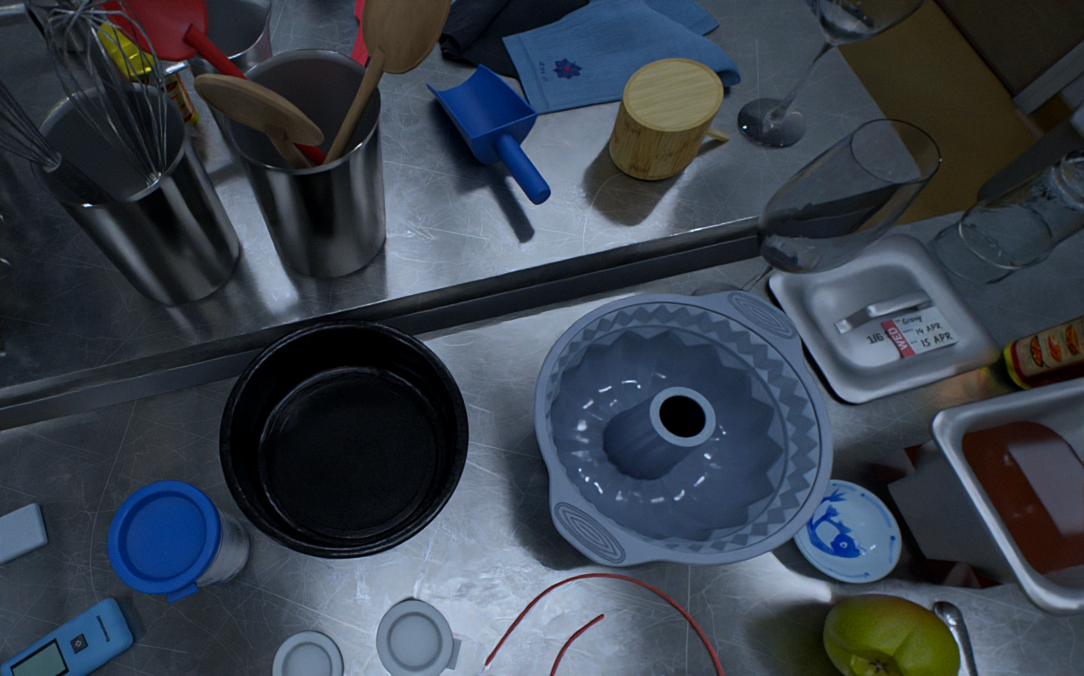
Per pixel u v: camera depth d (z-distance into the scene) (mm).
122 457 583
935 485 469
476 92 638
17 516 557
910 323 573
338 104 512
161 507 441
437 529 540
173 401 600
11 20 687
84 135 494
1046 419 487
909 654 410
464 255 579
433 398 568
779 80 627
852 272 599
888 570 486
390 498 551
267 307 573
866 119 603
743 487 508
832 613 463
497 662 500
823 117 607
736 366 512
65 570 549
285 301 574
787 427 481
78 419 600
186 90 631
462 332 606
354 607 522
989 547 437
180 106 629
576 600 512
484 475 554
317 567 535
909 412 549
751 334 489
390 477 558
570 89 637
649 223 578
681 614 503
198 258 527
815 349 569
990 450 489
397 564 532
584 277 614
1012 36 1644
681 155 556
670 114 530
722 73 621
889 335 570
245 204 616
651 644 497
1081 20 1496
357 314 579
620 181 596
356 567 533
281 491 559
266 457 572
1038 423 494
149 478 574
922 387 556
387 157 625
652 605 507
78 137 491
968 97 1692
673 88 537
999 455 487
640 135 543
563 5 655
